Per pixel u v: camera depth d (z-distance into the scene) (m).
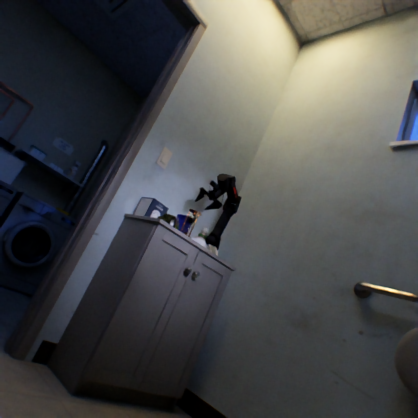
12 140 3.642
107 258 1.688
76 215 4.081
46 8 3.769
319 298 1.642
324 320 1.575
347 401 1.357
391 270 1.497
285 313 1.717
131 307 1.490
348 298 1.555
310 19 2.597
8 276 3.083
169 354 1.653
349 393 1.366
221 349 1.851
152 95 1.914
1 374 1.247
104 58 4.188
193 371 1.896
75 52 4.038
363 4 2.336
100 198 1.693
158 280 1.581
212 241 2.020
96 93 4.243
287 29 2.670
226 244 2.227
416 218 1.540
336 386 1.408
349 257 1.649
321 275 1.695
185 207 2.071
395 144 1.772
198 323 1.773
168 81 1.917
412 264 1.455
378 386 1.316
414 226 1.528
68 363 1.457
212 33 2.135
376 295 1.485
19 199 3.108
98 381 1.395
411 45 2.067
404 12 2.247
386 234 1.590
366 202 1.737
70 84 4.020
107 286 1.562
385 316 1.422
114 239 1.738
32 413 1.066
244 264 2.046
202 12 2.069
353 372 1.394
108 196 1.707
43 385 1.318
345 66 2.352
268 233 2.047
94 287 1.630
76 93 4.075
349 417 1.326
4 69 3.552
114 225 1.754
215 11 2.141
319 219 1.866
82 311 1.591
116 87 4.421
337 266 1.665
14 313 2.282
